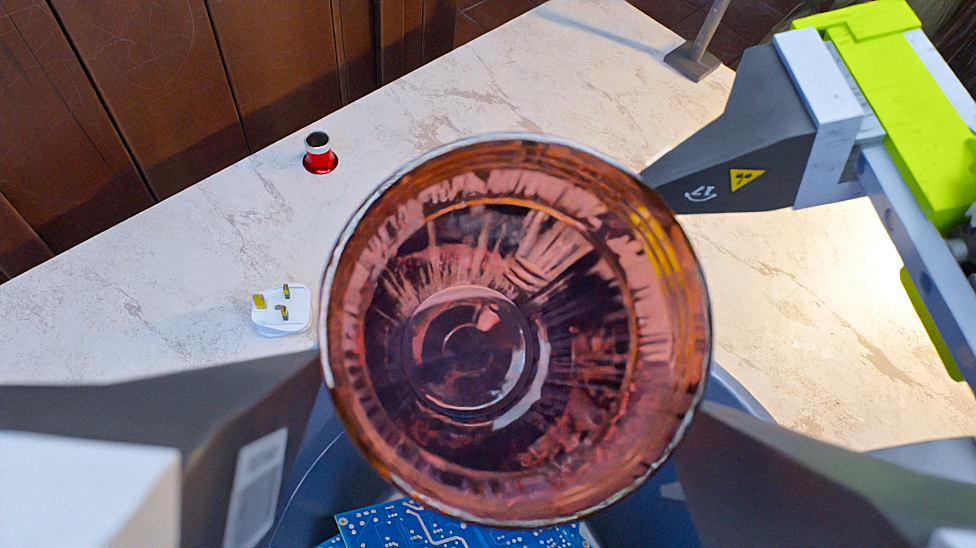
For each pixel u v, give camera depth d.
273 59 0.735
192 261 0.582
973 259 0.146
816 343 0.614
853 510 0.062
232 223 0.611
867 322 0.636
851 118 0.157
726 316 0.619
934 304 0.147
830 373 0.597
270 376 0.081
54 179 0.606
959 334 0.139
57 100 0.560
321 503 0.377
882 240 0.703
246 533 0.069
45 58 0.529
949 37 1.174
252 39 0.692
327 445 0.341
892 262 0.686
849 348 0.615
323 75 0.823
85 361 0.517
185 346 0.535
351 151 0.683
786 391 0.580
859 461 0.075
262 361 0.090
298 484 0.329
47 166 0.592
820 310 0.637
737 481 0.084
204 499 0.054
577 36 0.849
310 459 0.330
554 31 0.849
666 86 0.812
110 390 0.064
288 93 0.791
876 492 0.062
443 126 0.722
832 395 0.583
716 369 0.326
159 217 0.605
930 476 0.072
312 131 0.645
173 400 0.063
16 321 0.530
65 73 0.551
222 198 0.627
